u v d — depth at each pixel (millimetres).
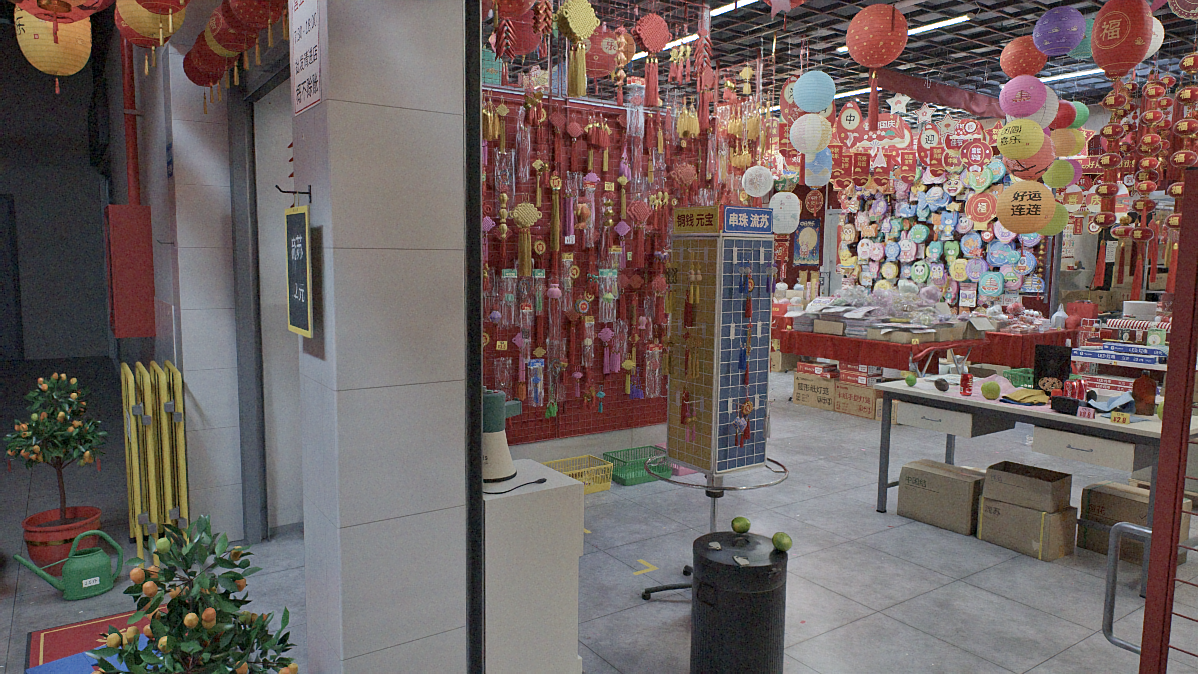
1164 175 8563
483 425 2041
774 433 6620
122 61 4691
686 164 5081
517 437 4904
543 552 1994
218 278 3858
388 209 1676
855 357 7289
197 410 3862
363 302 1665
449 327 1783
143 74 4703
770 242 3187
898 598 3448
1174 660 2943
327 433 1710
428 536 1803
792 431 6705
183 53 3680
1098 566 3837
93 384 8553
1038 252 8300
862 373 7290
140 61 4817
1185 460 1096
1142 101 6839
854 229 10143
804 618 3245
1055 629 3178
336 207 1615
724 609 2407
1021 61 5721
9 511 4426
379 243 1673
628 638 3057
